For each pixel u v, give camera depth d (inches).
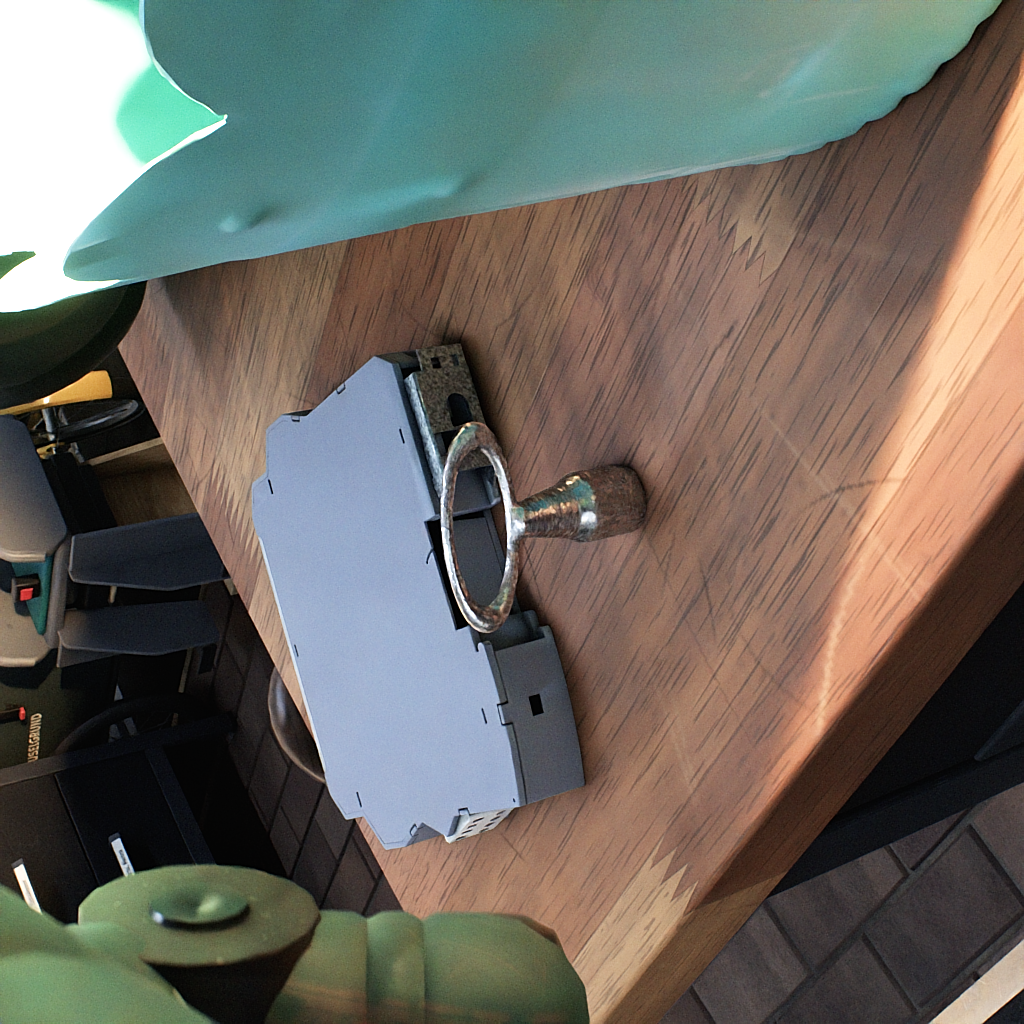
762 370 10.05
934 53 7.97
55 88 9.64
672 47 6.75
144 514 116.29
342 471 14.12
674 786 11.73
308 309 15.74
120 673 155.72
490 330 12.82
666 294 10.76
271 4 5.29
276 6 5.31
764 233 9.79
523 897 14.09
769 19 6.90
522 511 10.97
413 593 13.34
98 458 116.05
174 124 9.72
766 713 10.64
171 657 139.98
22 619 113.57
